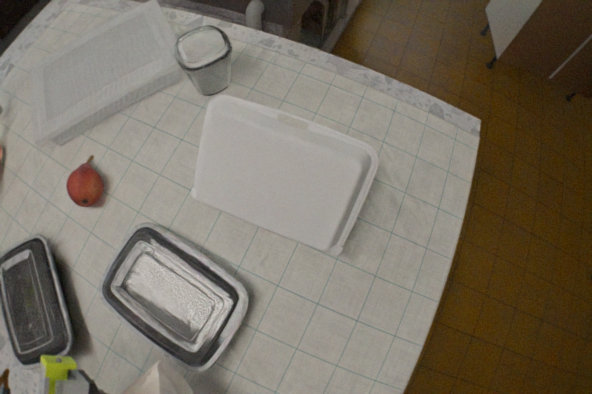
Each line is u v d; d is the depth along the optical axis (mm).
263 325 432
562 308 1148
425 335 424
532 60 1367
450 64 1622
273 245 473
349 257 467
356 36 1673
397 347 419
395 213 490
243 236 477
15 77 604
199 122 545
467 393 1048
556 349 1081
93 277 450
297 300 445
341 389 400
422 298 444
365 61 1607
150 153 525
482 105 1529
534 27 1176
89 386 231
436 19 1759
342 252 469
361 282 454
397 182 508
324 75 581
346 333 428
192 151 525
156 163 518
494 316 1158
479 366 1086
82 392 222
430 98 569
